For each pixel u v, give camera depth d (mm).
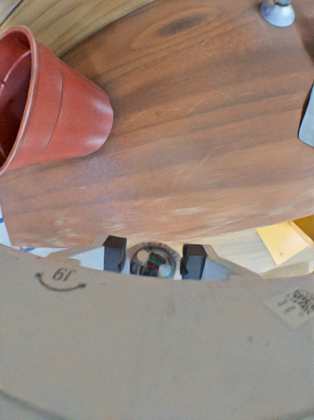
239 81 199
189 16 209
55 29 229
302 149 178
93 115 217
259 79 189
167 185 250
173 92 233
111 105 270
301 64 163
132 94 256
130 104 258
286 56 170
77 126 196
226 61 202
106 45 264
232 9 185
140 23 238
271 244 862
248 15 178
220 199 224
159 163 251
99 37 268
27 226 389
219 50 203
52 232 352
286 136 185
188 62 220
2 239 797
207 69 213
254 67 189
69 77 170
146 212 265
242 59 193
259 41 180
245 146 207
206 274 74
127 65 254
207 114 220
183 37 218
